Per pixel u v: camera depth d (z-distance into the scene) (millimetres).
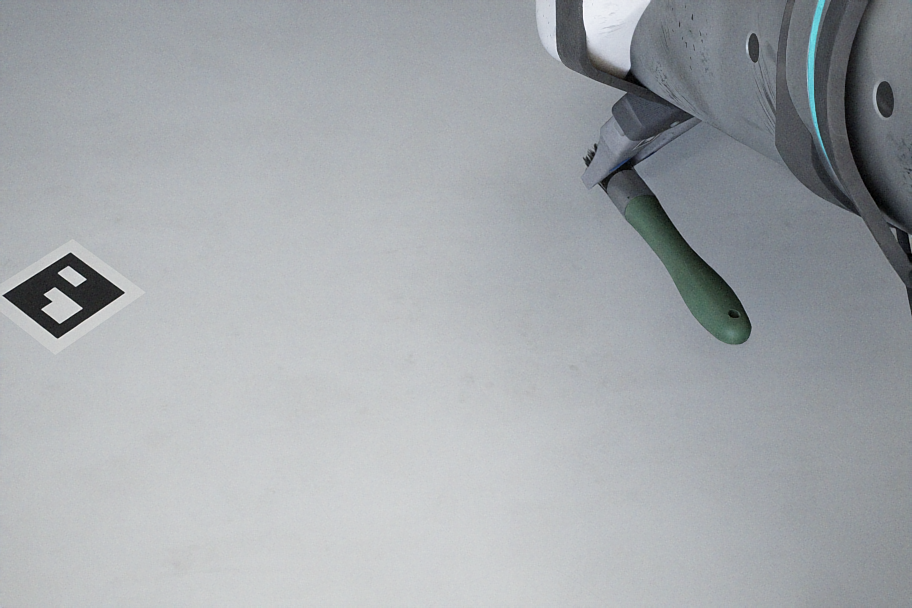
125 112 1046
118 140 1019
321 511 785
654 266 977
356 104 1086
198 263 929
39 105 1041
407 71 1128
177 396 839
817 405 891
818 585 784
